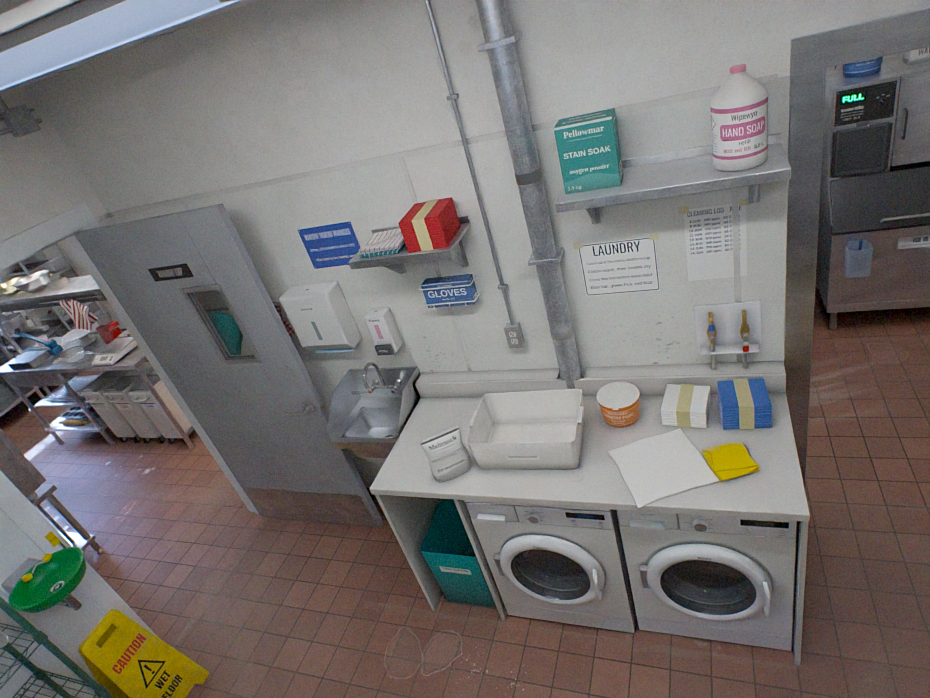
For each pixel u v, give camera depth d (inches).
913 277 141.22
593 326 99.11
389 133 90.15
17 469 140.09
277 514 150.04
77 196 113.22
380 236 96.87
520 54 77.95
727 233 83.21
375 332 110.19
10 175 102.49
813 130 72.12
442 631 112.42
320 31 84.30
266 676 114.46
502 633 108.79
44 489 146.75
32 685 101.74
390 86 85.84
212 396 128.81
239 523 154.42
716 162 71.42
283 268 112.95
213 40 90.13
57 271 271.51
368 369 121.23
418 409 113.35
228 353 120.97
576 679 98.36
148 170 109.07
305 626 121.78
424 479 96.30
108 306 290.93
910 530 104.41
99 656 103.51
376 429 124.61
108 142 108.11
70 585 94.54
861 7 64.57
